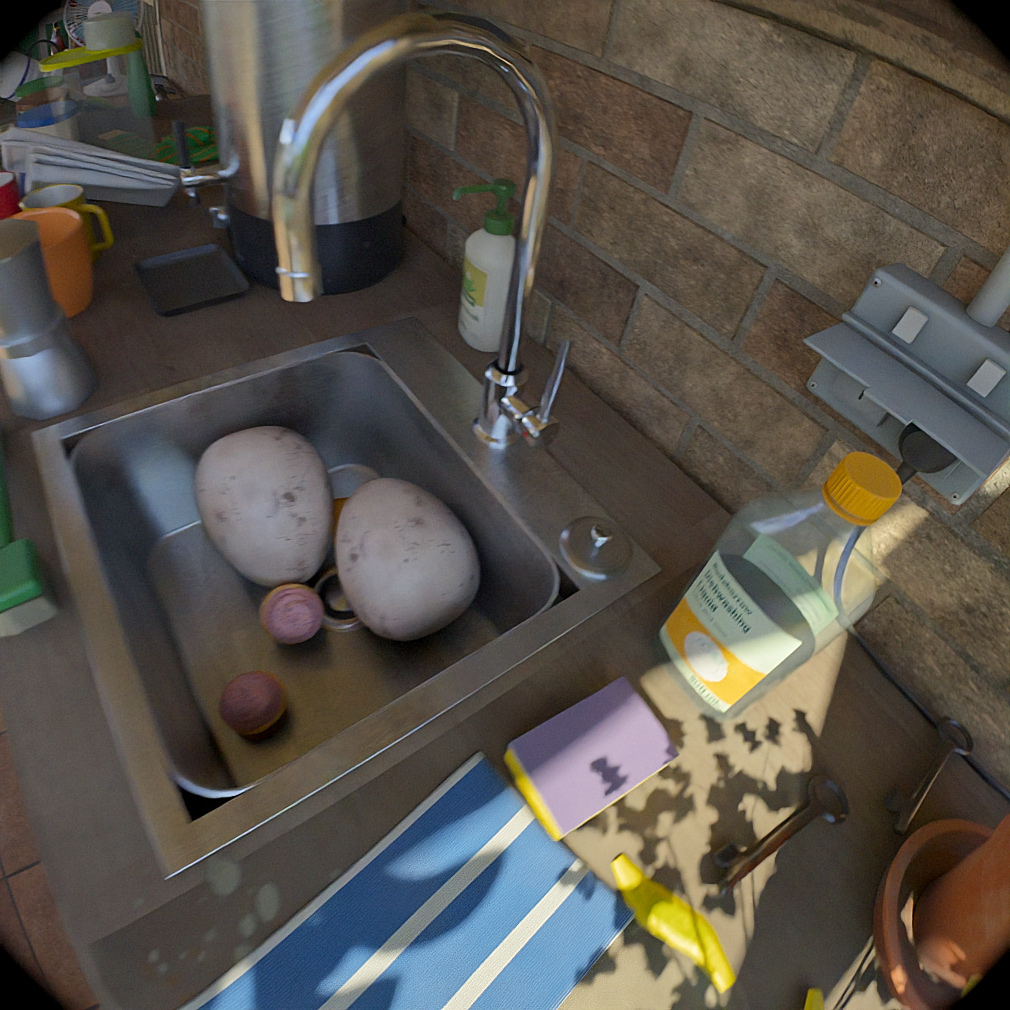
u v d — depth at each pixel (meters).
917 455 0.357
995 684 0.435
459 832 0.360
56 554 0.444
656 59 0.468
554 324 0.720
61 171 0.662
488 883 0.344
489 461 0.576
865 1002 0.317
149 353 0.616
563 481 0.573
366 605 0.544
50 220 0.620
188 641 0.587
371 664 0.602
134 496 0.602
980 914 0.273
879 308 0.371
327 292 0.724
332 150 0.598
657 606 0.497
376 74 0.290
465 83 0.673
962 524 0.419
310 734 0.548
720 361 0.545
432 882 0.340
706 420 0.586
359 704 0.573
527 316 0.497
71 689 0.380
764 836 0.384
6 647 0.389
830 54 0.359
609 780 0.368
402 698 0.413
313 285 0.354
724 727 0.434
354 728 0.395
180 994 0.280
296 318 0.690
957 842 0.377
